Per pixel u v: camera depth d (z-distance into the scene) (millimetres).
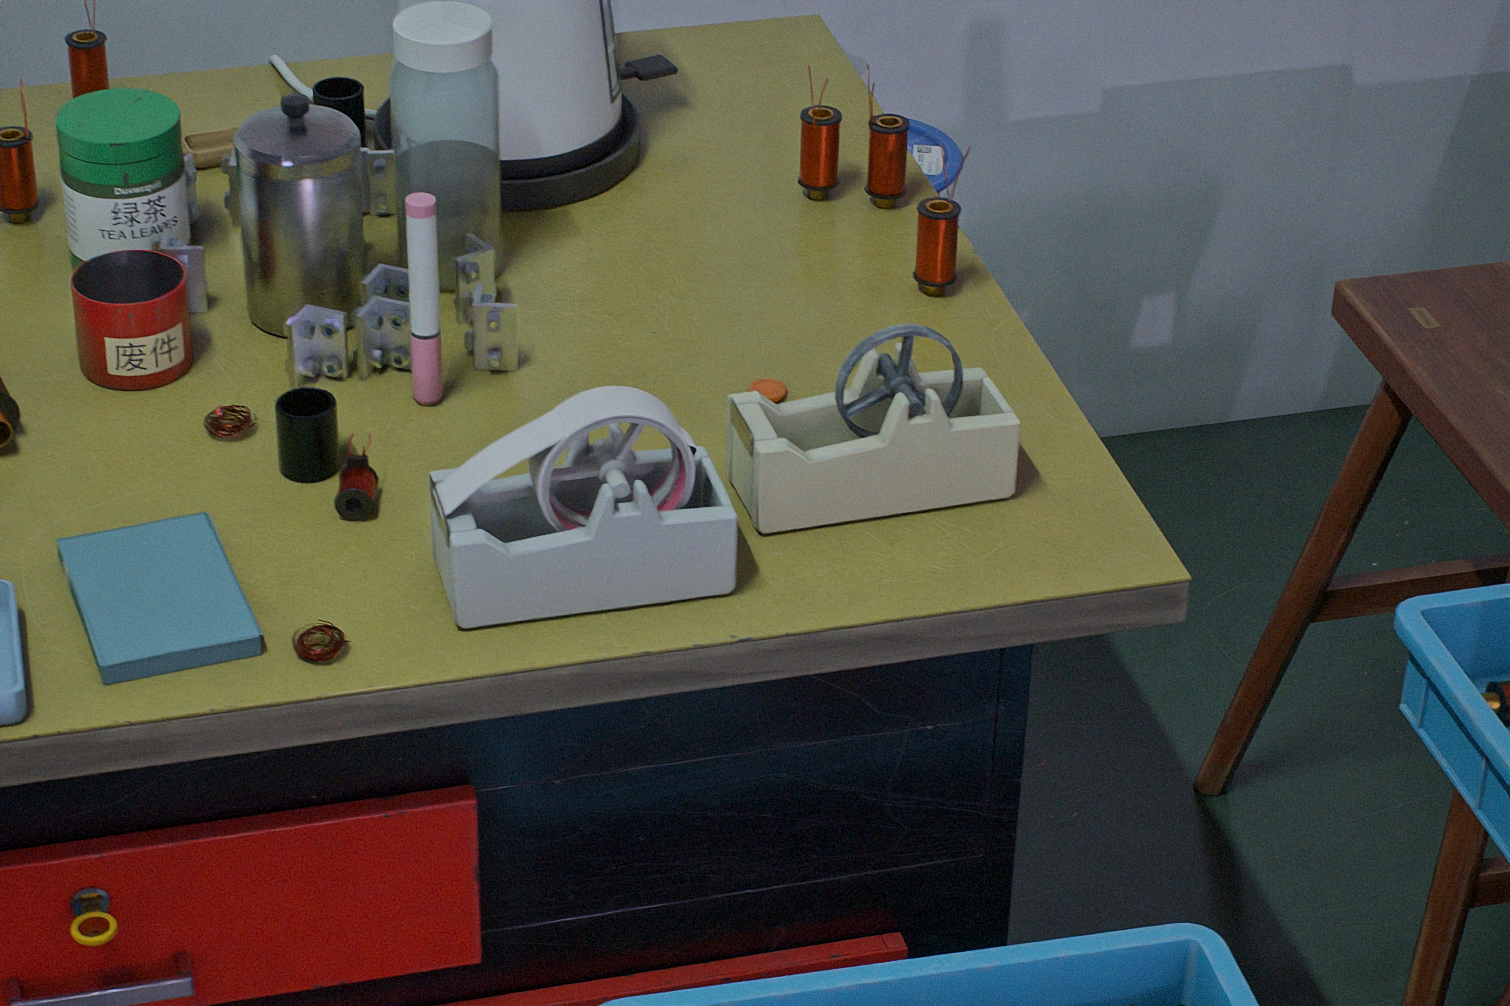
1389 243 3340
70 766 1674
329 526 1823
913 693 1860
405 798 1795
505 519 1782
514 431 1739
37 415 1914
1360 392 3436
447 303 2037
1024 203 3198
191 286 2010
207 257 2079
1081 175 3197
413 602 1762
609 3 2143
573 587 1742
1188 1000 1889
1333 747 2942
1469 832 2464
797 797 1879
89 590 1742
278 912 1803
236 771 1765
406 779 1798
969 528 1836
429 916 1833
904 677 1851
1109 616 1800
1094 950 1855
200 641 1706
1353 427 3407
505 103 2111
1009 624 1785
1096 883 2774
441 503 1733
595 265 2082
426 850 1806
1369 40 3199
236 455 1883
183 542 1783
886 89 3088
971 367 1985
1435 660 2030
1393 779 2904
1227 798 2876
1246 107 3204
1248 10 3144
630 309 2036
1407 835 2838
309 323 1930
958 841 1931
